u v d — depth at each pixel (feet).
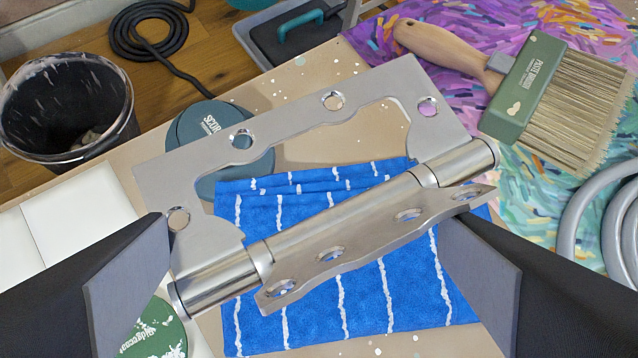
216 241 0.445
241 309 1.295
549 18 1.898
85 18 4.971
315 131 1.635
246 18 4.976
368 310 1.290
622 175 1.518
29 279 0.273
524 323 0.280
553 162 1.560
